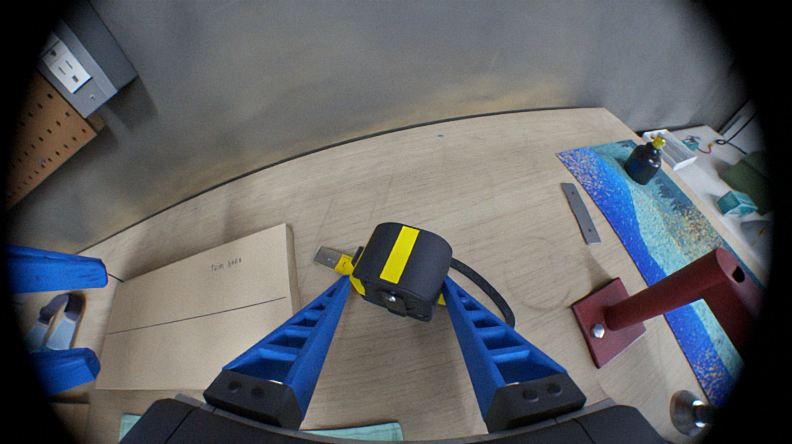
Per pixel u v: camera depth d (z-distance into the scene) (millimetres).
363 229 226
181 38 142
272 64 203
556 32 215
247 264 195
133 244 261
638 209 191
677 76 274
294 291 186
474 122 307
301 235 230
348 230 227
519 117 309
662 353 107
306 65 216
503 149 270
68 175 173
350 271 194
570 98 311
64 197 190
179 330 159
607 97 315
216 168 280
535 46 234
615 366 117
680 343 104
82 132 136
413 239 139
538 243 194
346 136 304
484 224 213
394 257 134
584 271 170
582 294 159
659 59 241
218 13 140
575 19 197
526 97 303
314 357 77
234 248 207
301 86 234
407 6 185
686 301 68
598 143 265
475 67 256
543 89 293
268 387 53
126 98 155
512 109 318
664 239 163
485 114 319
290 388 55
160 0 107
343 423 130
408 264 131
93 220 246
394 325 172
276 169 297
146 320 165
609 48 230
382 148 291
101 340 165
